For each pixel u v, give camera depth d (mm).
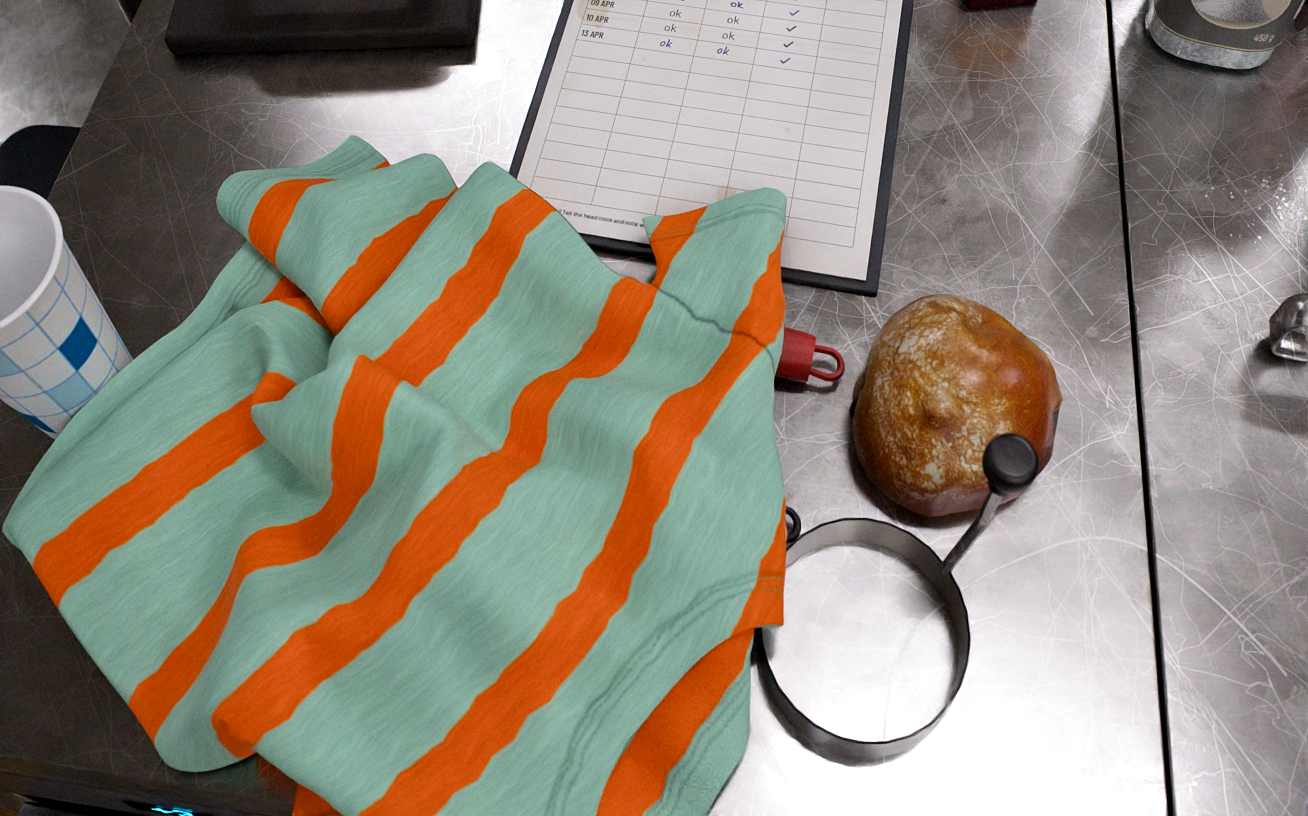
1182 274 592
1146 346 572
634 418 504
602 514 503
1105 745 482
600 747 473
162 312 608
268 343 533
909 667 501
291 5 695
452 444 486
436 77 681
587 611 490
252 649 459
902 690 496
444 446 484
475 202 563
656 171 633
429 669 474
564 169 636
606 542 501
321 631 463
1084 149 634
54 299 495
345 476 512
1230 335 573
